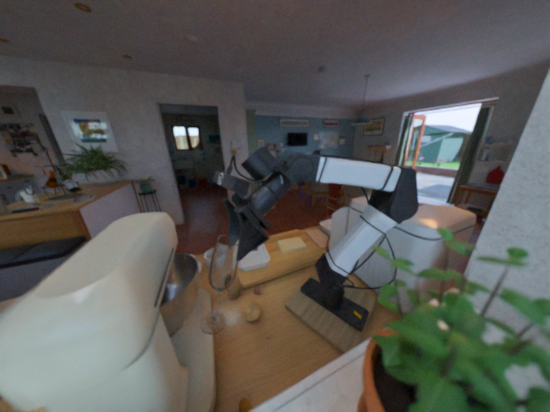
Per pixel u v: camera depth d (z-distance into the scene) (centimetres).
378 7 128.4
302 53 192.5
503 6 130.0
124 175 255.2
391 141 450.3
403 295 47.9
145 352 22.9
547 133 24.0
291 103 436.0
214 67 223.0
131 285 21.3
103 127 229.5
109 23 139.4
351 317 46.7
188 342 40.6
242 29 150.0
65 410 19.7
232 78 261.7
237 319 49.4
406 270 12.2
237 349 42.2
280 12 131.4
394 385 16.3
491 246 30.5
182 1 119.5
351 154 576.3
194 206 393.5
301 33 157.2
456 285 13.0
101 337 17.7
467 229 46.1
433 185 532.6
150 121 248.7
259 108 419.7
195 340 40.9
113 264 22.9
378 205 42.7
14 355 15.3
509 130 274.3
